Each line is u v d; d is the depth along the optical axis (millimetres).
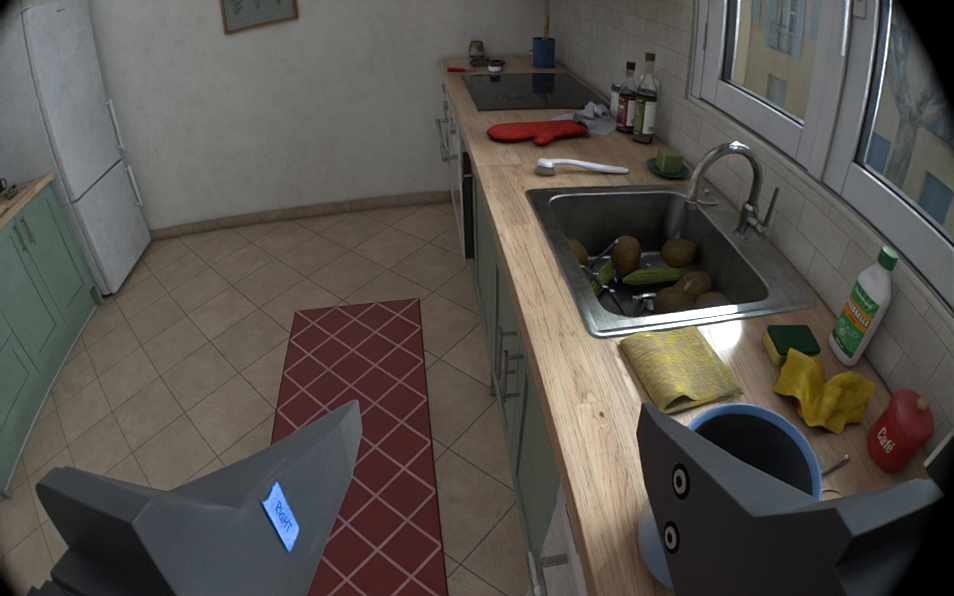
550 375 651
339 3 2152
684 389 583
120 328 2160
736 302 883
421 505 1423
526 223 969
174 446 1590
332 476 105
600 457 541
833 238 682
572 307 760
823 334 662
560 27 2134
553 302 772
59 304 1896
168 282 2471
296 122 2557
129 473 1468
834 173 664
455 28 2310
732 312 723
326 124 2590
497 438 1623
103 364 1943
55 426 1608
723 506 71
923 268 463
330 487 104
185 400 1779
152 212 2772
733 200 1026
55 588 51
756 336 676
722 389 593
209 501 71
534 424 976
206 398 1790
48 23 1435
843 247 656
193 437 1630
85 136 1984
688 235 1069
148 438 1611
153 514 51
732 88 951
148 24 1999
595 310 748
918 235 468
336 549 1297
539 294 790
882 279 502
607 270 1057
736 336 681
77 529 50
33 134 1655
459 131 1621
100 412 1700
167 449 1576
